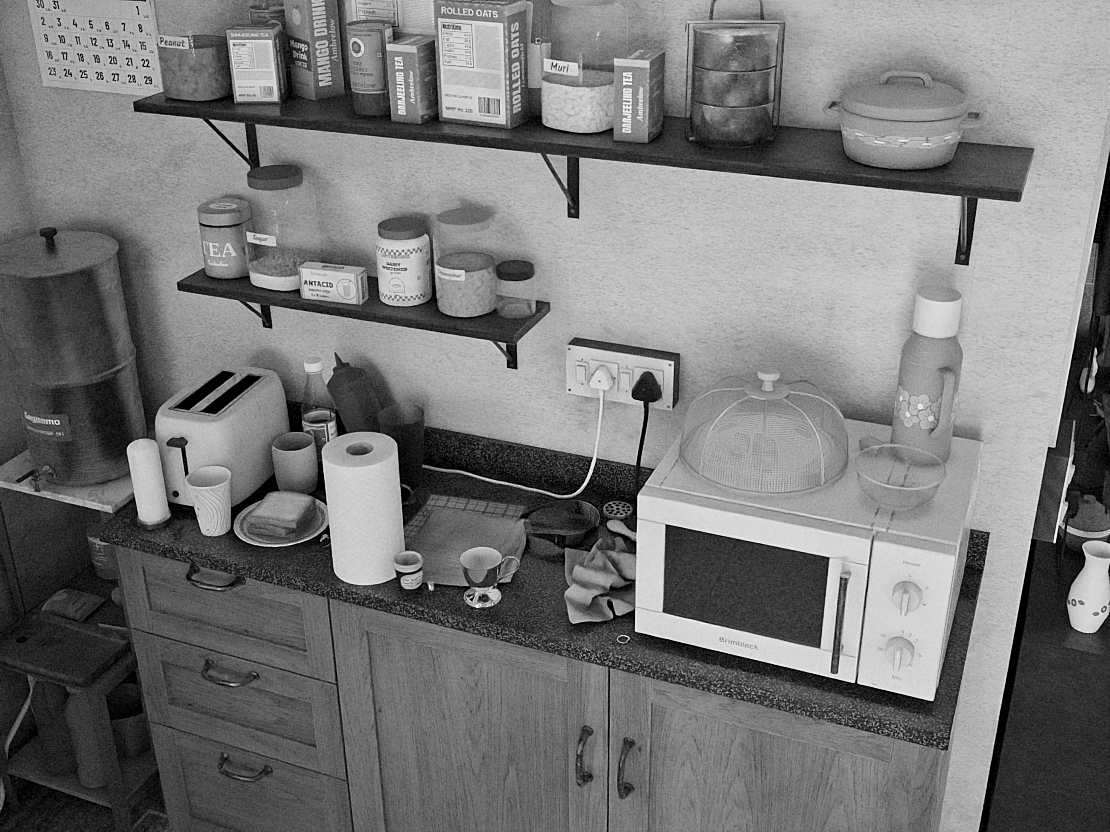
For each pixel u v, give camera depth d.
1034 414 2.068
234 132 2.440
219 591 2.282
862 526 1.836
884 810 1.979
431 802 2.374
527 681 2.154
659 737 2.093
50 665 2.674
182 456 2.345
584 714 2.124
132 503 2.434
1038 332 2.010
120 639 2.743
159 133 2.509
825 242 2.083
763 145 1.927
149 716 2.581
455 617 2.104
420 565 2.136
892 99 1.769
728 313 2.202
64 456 2.583
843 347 2.147
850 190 2.032
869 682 1.904
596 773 2.170
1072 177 1.896
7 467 2.697
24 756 2.872
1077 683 2.263
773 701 1.925
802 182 2.056
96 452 2.594
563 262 2.284
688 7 2.010
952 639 2.031
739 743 2.034
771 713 1.975
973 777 2.405
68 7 2.461
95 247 2.502
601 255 2.249
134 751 2.854
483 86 2.019
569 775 2.197
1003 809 2.434
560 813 2.255
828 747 1.960
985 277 2.006
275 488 2.478
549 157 2.209
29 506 2.859
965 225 1.914
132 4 2.402
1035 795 2.394
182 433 2.331
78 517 3.014
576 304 2.309
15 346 2.498
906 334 2.095
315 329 2.563
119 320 2.556
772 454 1.886
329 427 2.482
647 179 2.156
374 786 2.405
